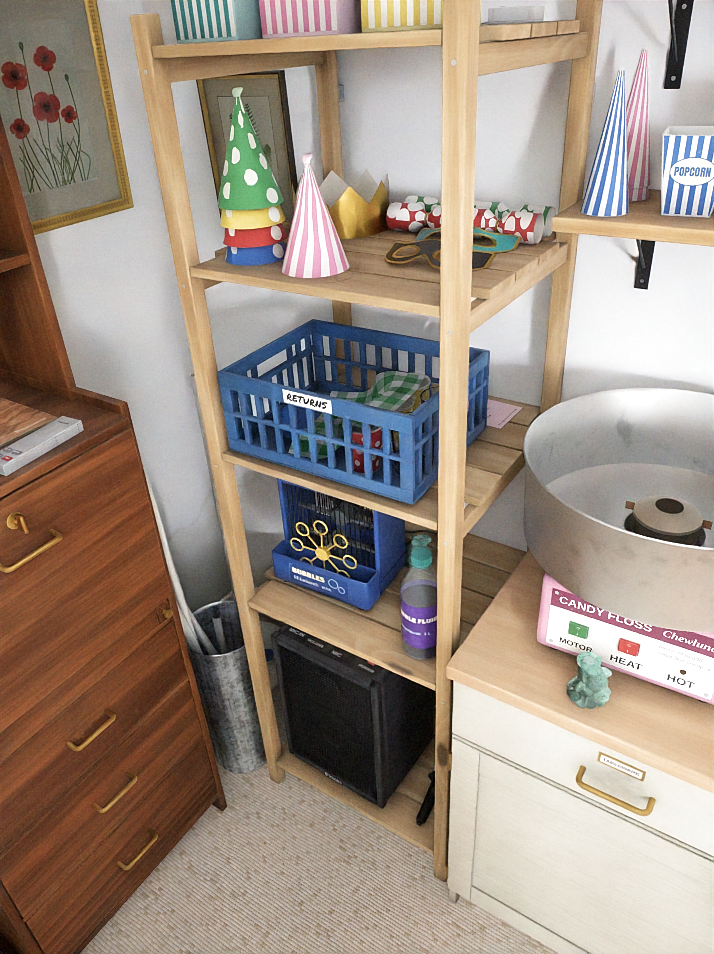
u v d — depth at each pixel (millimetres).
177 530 2144
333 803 1886
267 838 1812
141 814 1596
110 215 1671
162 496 2054
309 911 1656
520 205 1343
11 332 1335
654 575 952
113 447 1235
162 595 1442
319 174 1552
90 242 1645
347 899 1674
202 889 1711
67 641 1263
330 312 1715
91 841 1479
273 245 1191
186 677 1608
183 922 1648
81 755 1391
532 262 1126
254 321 1868
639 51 1123
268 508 2213
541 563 1116
